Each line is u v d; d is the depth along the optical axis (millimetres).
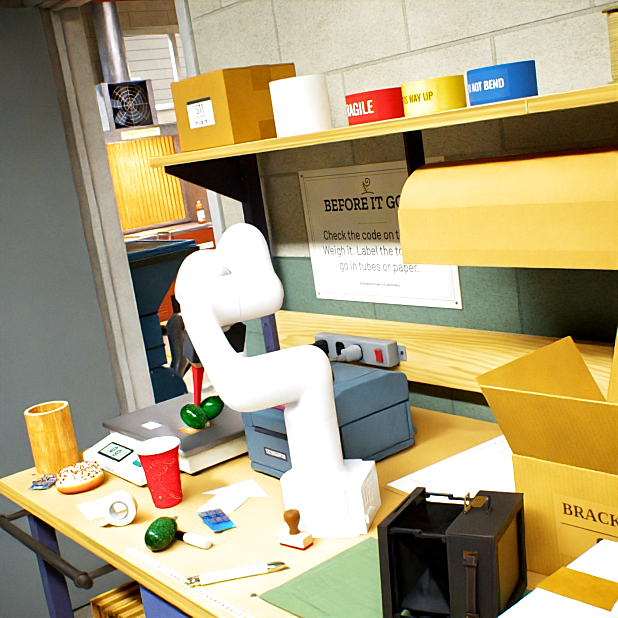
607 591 854
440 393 1876
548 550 1140
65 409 1846
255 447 1646
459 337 1723
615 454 1015
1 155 2894
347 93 1882
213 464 1724
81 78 3084
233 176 2124
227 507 1528
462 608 1013
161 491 1557
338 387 1578
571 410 1013
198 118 1876
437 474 1524
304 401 1350
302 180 2065
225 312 1455
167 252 3738
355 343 1927
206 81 1824
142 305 3828
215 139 1848
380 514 1412
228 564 1321
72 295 3069
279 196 2156
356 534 1344
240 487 1609
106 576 3216
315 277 2113
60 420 1834
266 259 1499
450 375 1767
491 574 993
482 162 1381
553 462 1102
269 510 1493
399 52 1738
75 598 3151
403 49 1728
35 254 2982
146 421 1901
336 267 2042
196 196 8326
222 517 1460
